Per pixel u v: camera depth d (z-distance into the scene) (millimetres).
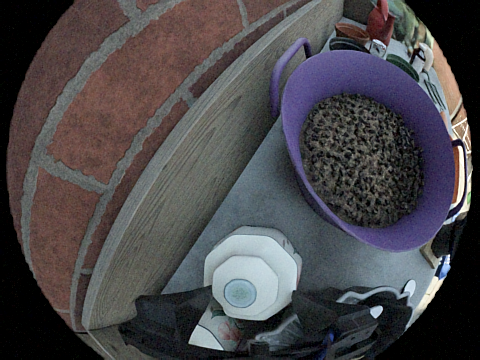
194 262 245
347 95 227
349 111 215
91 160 95
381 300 130
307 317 93
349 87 219
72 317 73
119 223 117
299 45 144
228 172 234
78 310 92
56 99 53
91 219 109
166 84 123
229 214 262
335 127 210
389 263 171
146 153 141
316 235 222
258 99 204
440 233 120
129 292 147
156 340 56
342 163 191
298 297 117
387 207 157
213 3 105
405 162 164
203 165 174
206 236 257
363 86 207
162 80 118
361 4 310
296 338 156
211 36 130
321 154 199
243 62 151
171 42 103
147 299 72
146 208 128
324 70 196
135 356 92
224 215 263
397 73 152
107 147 103
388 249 90
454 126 663
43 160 57
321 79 206
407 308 76
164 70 114
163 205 146
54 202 71
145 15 72
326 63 188
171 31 97
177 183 151
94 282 101
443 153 108
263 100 217
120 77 87
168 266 210
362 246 197
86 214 103
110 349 71
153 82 112
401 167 161
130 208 119
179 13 90
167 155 128
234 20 137
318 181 192
